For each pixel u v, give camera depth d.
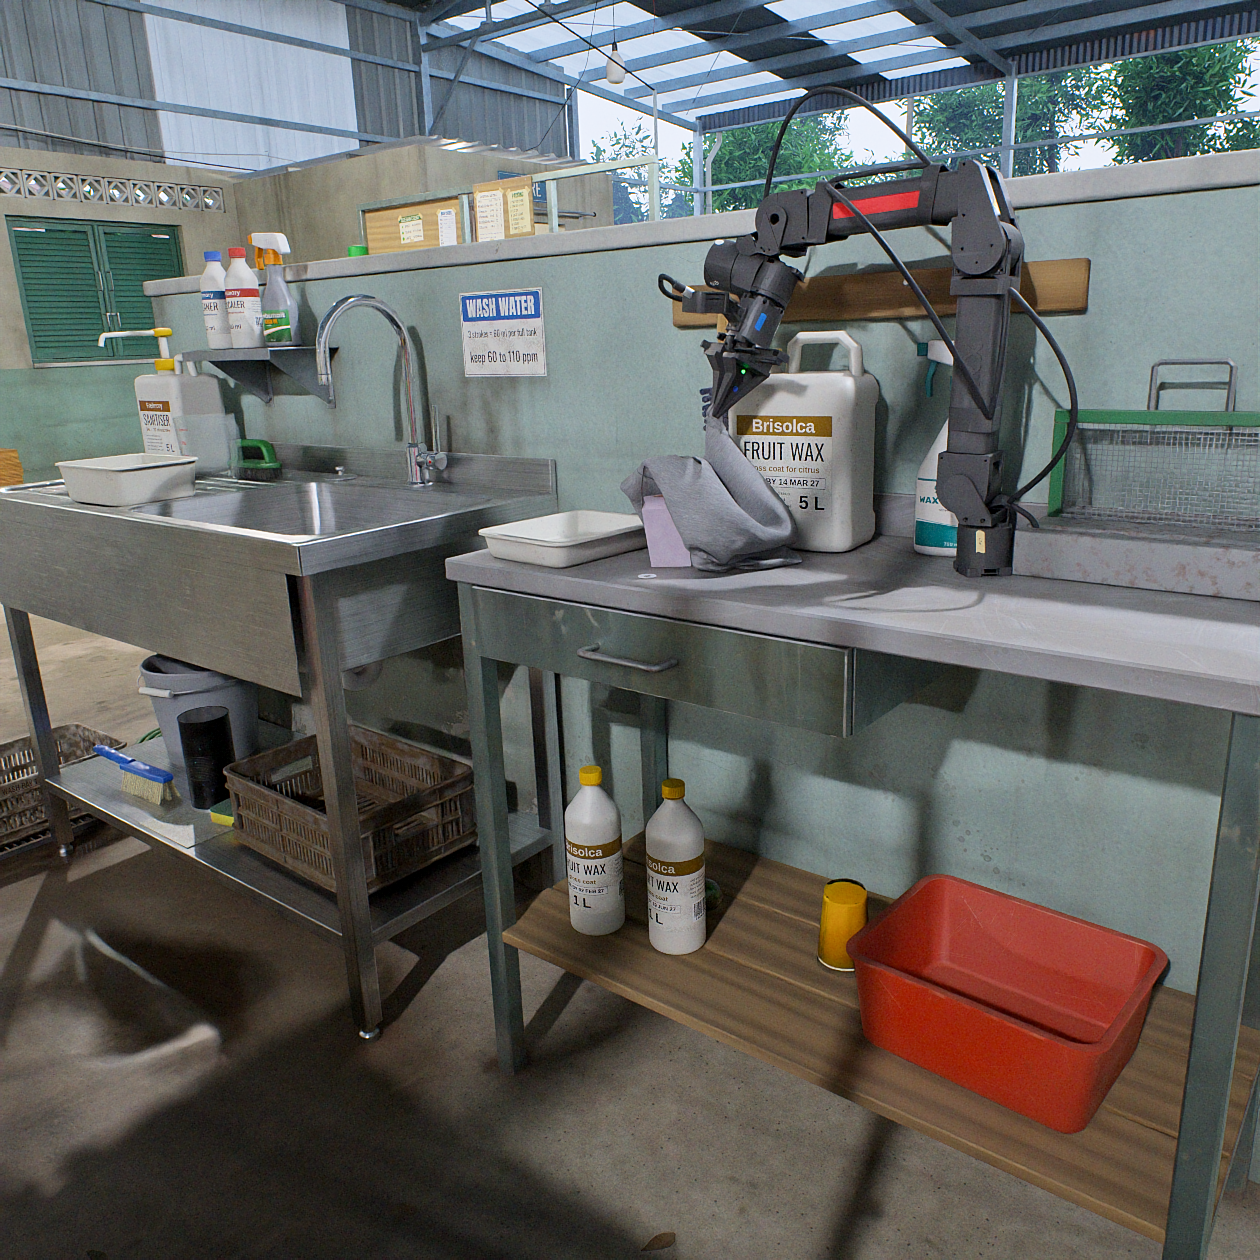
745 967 1.463
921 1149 1.467
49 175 7.736
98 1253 1.344
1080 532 1.175
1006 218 1.167
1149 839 1.367
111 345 8.306
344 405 2.203
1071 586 1.159
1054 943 1.336
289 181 8.354
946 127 24.356
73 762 2.525
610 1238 1.340
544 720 1.959
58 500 2.047
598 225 8.994
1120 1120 1.159
